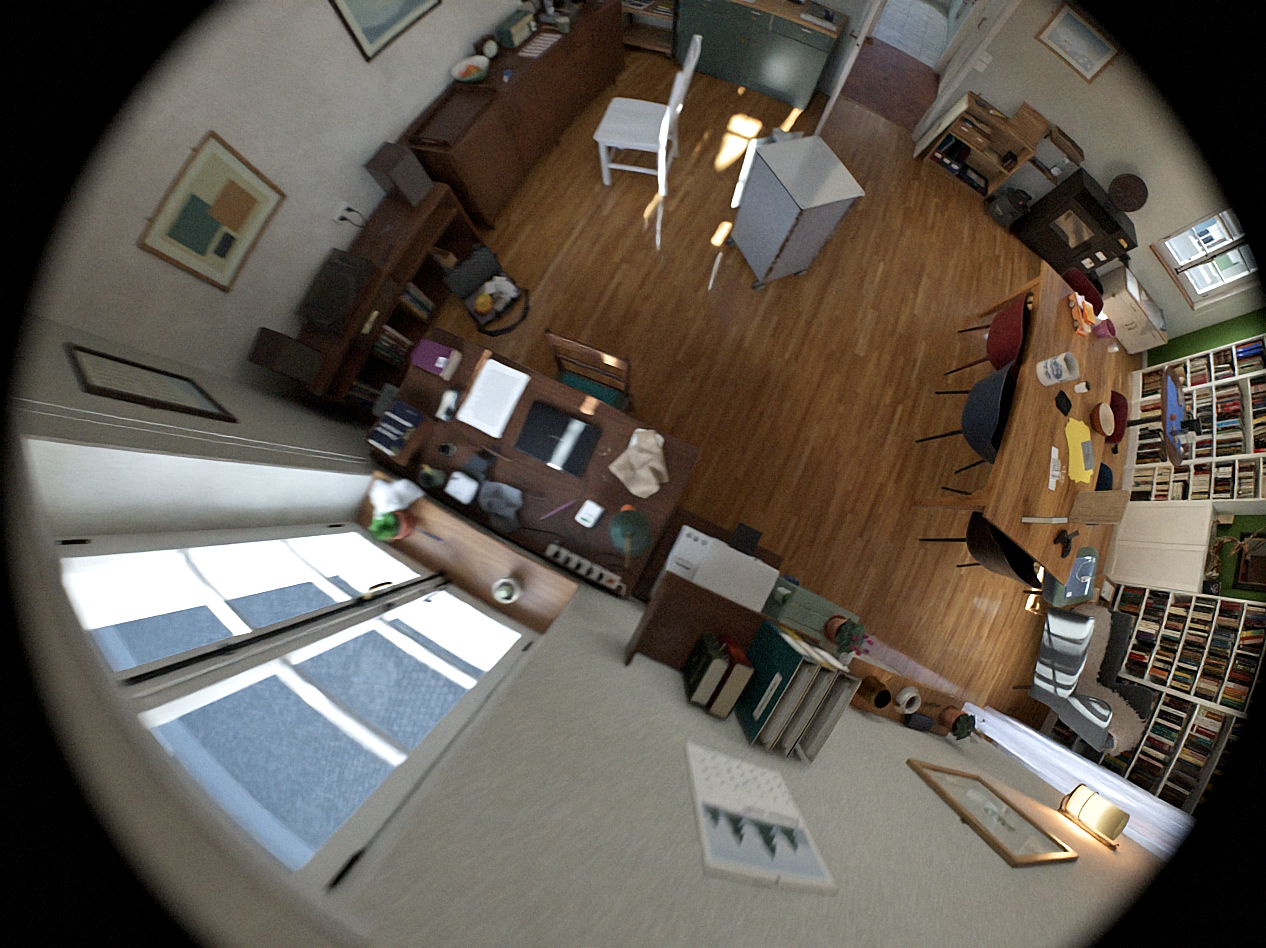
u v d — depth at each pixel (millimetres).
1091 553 2010
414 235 1996
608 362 1646
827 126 2562
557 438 1659
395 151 1487
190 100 530
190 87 490
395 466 1675
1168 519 1782
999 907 343
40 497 247
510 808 397
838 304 2474
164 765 148
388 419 1560
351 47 990
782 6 1723
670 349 2453
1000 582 2384
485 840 331
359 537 1352
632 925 286
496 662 1089
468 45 1546
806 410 2438
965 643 2363
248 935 89
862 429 2433
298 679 588
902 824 641
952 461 2426
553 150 2534
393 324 2376
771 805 609
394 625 984
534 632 1451
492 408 1672
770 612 1925
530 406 1688
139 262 723
